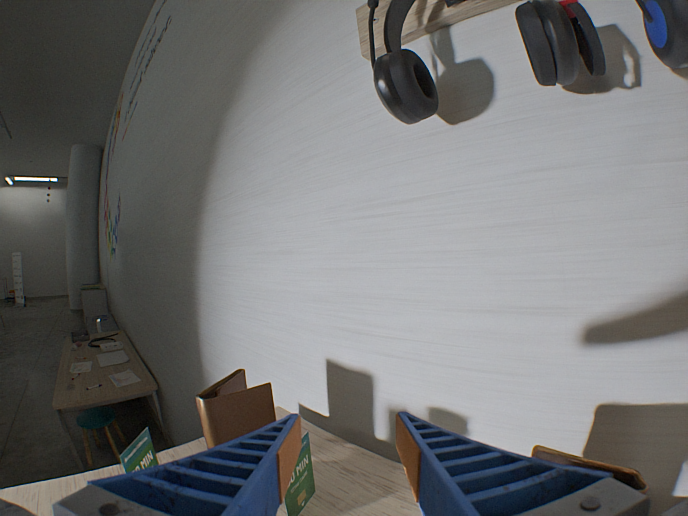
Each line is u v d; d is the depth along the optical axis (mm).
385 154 324
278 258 468
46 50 2170
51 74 2660
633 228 155
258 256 510
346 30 356
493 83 232
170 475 56
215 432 254
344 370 374
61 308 5511
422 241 295
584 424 170
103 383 1145
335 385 386
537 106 206
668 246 132
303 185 422
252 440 87
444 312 278
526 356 219
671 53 81
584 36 123
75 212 5154
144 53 1909
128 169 1806
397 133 311
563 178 197
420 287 298
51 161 5626
